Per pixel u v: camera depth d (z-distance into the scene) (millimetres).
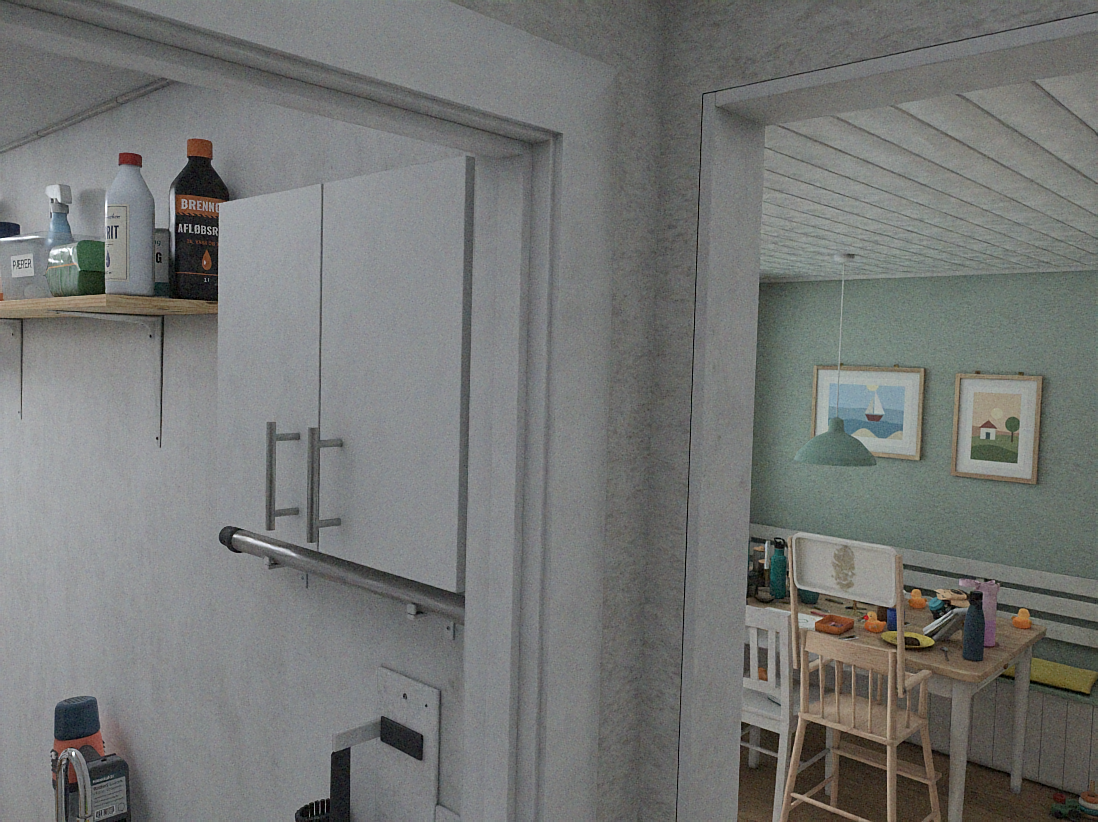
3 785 2432
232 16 586
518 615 863
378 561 1048
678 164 928
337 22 639
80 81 1687
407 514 1009
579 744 883
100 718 1960
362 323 1059
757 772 4103
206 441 1598
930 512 4738
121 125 1813
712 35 897
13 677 2354
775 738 4481
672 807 952
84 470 1989
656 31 927
